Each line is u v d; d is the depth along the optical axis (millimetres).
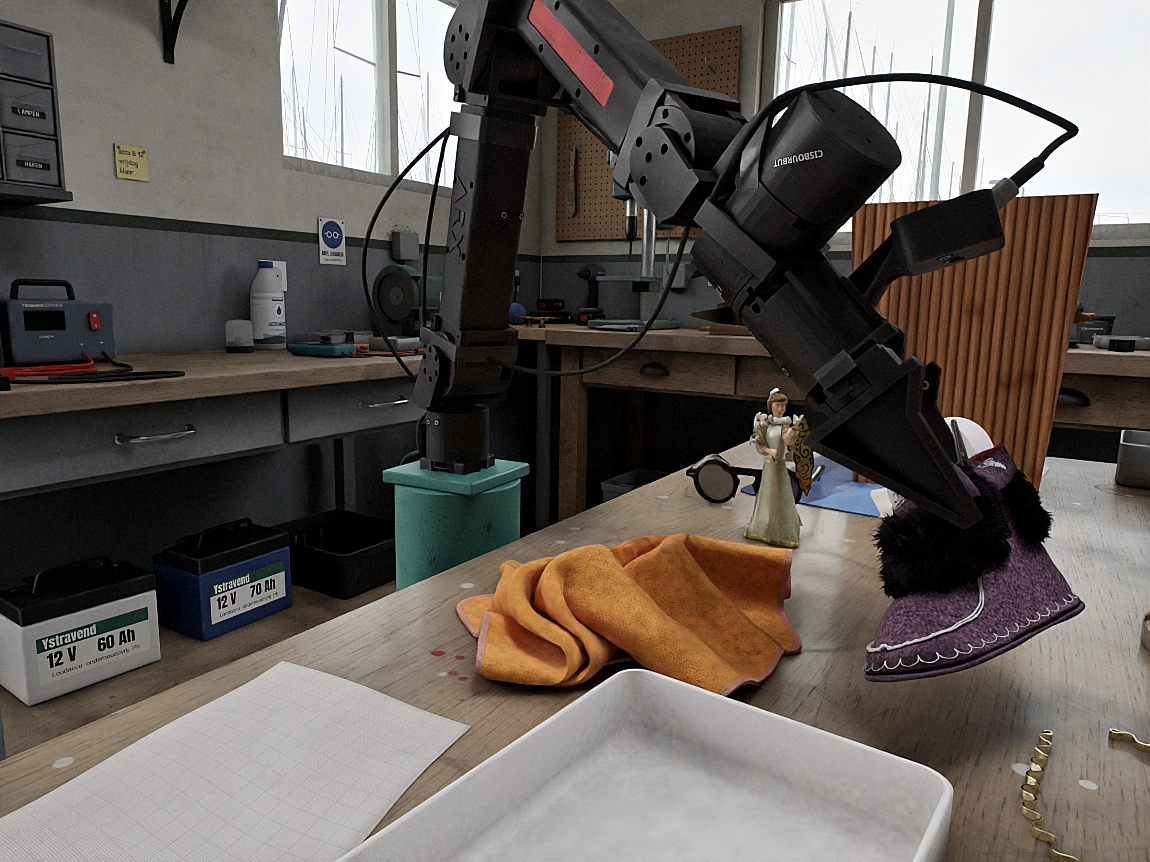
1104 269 2288
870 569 599
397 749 348
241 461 2181
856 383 351
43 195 1545
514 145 646
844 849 287
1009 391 789
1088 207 725
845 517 743
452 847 271
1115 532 709
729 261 425
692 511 754
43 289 1712
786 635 470
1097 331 2199
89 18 1736
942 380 819
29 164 1523
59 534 1792
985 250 395
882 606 526
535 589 456
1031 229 751
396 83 2594
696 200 439
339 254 2395
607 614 416
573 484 2657
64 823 296
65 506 1797
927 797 283
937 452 358
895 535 377
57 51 1689
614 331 2507
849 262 2662
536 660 410
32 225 1681
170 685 1512
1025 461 794
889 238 408
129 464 1366
